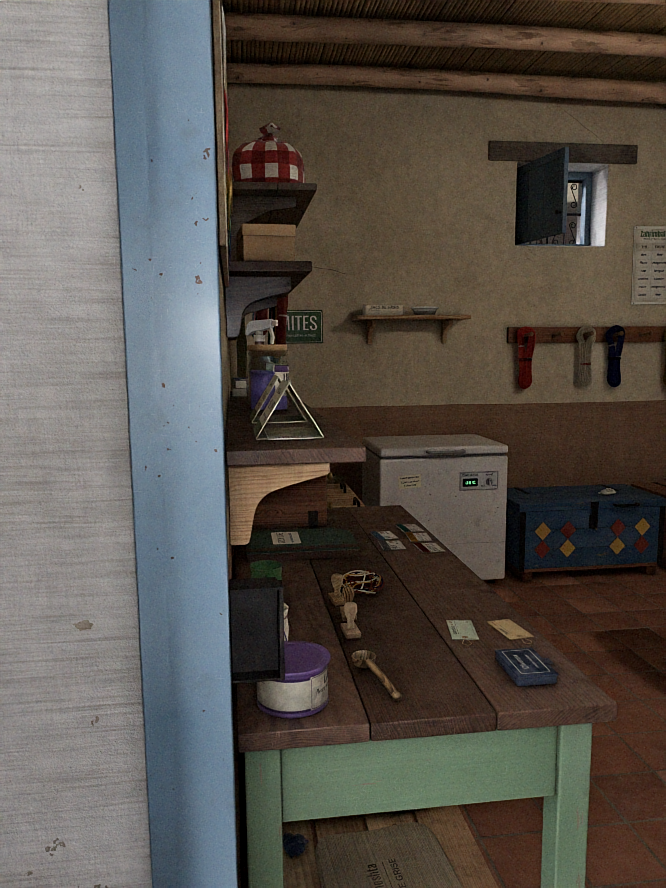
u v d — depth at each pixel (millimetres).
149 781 898
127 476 890
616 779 2229
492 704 1113
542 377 4564
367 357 4391
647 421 4706
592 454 4685
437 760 1115
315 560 1882
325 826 1694
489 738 1123
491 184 4345
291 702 1072
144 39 777
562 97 4022
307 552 1888
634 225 4505
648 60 3834
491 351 4494
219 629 882
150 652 874
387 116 4207
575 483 4698
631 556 4172
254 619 953
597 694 1141
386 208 4280
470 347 4471
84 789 939
